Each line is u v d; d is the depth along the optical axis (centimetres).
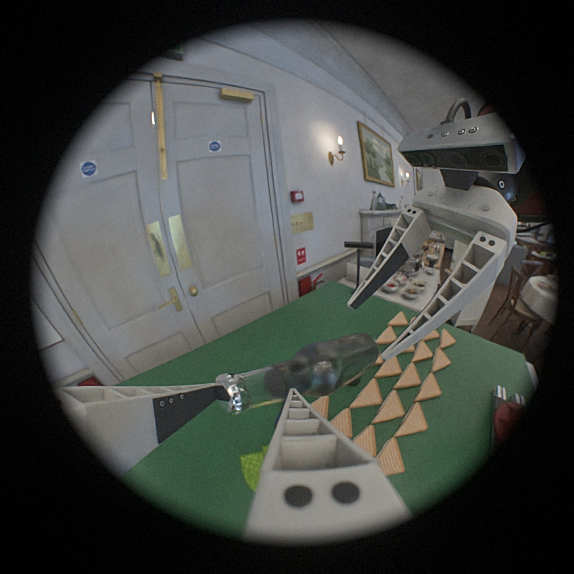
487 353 42.6
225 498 20.2
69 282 41.7
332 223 158.6
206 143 71.1
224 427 40.0
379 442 31.3
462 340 54.2
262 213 111.2
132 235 62.4
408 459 24.2
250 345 76.2
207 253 95.3
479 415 25.7
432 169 361.3
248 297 122.2
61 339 39.2
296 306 102.2
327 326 83.4
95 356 53.2
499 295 181.1
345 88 116.0
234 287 113.0
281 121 93.3
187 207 79.4
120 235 57.6
